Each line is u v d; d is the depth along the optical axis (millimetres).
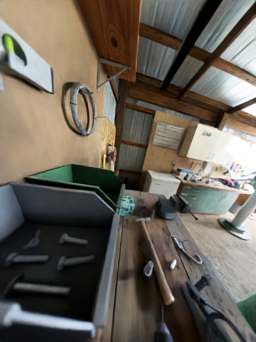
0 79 123
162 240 416
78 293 118
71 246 171
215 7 473
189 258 361
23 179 183
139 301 230
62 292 111
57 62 211
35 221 191
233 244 1411
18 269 124
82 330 66
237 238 1548
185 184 1580
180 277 296
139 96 1624
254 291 867
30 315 51
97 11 240
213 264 1075
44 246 160
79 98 324
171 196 610
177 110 1769
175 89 1616
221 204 1911
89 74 356
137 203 654
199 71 1179
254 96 1445
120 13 238
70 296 114
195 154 1715
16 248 147
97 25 275
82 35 272
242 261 1163
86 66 326
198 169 2205
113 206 227
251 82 1206
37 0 141
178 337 185
